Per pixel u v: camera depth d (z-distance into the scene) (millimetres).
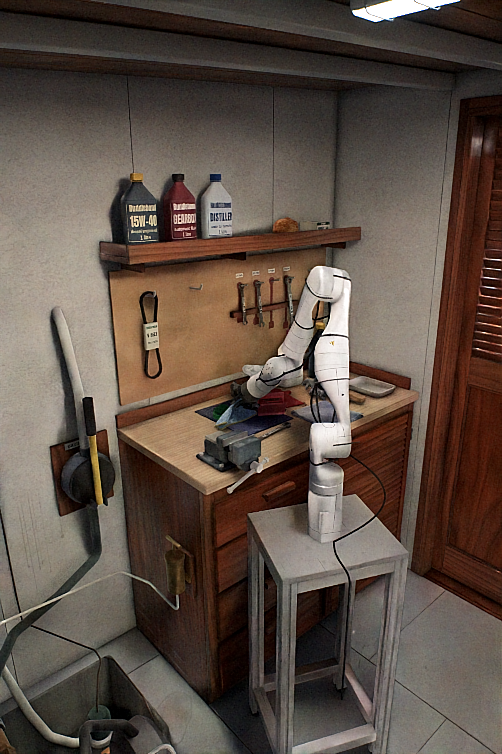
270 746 1739
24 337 1640
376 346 2418
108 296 1794
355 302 2452
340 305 1459
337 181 2377
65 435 1811
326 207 2388
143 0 761
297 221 2291
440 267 2103
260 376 1711
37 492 1791
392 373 2323
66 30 1014
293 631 1397
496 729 1782
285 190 2203
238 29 1167
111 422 1918
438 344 2173
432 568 2559
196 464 1678
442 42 1227
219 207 1857
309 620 2113
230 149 1976
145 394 1969
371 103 2165
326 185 2355
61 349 1729
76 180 1630
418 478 2405
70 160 1604
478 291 2090
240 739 1764
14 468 1718
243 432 1655
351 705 1878
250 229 2130
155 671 2018
